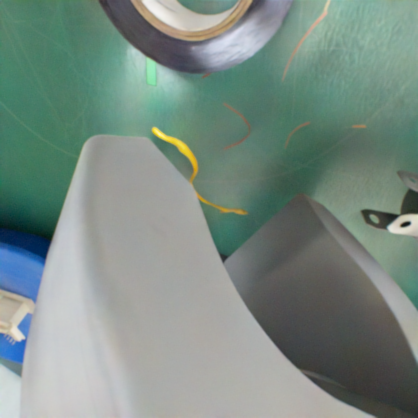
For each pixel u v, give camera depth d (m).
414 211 0.094
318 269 0.096
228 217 0.152
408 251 0.138
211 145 0.124
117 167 0.064
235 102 0.108
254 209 0.143
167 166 0.074
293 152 0.117
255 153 0.121
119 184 0.059
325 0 0.081
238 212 0.144
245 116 0.111
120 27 0.080
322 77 0.095
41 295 0.078
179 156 0.132
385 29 0.083
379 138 0.104
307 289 0.098
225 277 0.052
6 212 0.201
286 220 0.118
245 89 0.104
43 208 0.186
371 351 0.076
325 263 0.094
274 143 0.116
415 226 0.082
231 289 0.051
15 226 0.211
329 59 0.091
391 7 0.079
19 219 0.203
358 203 0.126
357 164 0.114
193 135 0.122
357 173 0.116
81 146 0.142
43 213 0.190
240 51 0.078
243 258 0.136
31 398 0.069
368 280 0.082
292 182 0.127
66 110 0.129
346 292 0.087
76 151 0.145
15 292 0.301
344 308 0.087
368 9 0.081
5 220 0.208
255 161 0.124
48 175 0.163
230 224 0.155
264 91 0.103
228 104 0.109
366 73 0.091
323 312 0.092
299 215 0.111
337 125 0.105
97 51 0.107
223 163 0.129
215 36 0.077
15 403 0.730
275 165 0.123
